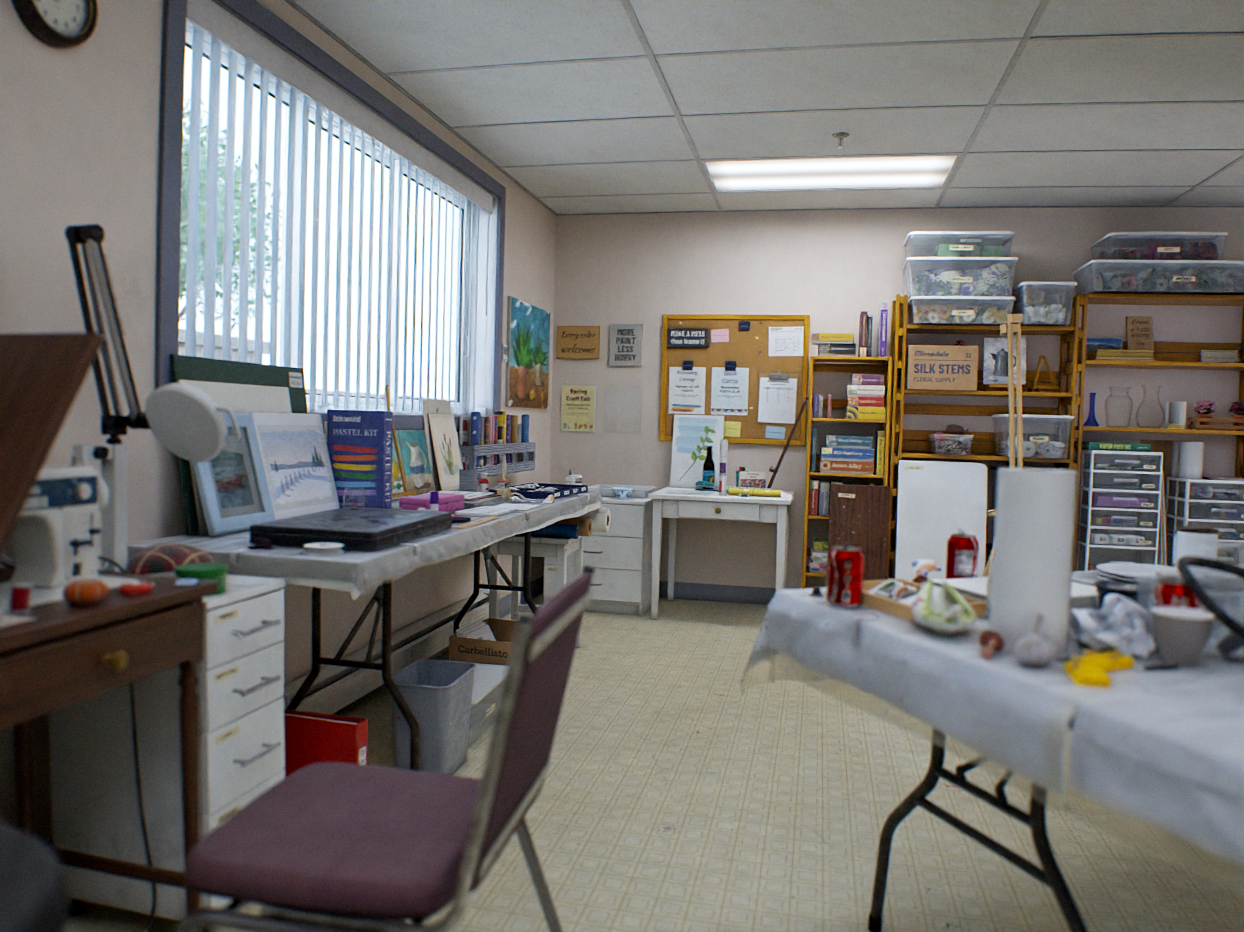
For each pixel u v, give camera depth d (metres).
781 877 2.053
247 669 1.791
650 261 5.314
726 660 3.972
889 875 2.069
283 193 2.987
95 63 1.940
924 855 2.170
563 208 5.247
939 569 1.879
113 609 1.355
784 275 5.150
